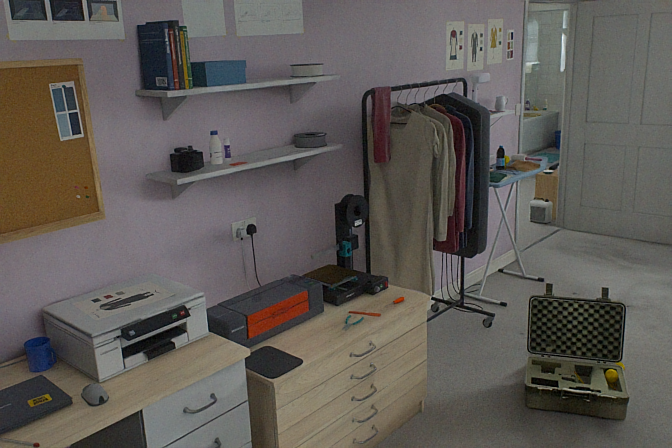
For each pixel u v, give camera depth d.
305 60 3.155
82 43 2.320
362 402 2.746
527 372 3.248
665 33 5.104
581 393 3.019
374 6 3.477
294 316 2.706
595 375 3.199
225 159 2.795
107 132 2.442
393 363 2.872
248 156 2.886
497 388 3.359
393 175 3.423
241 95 2.892
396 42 3.668
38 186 2.269
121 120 2.477
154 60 2.414
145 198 2.607
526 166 4.432
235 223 2.969
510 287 4.679
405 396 2.990
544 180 6.264
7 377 2.167
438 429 3.031
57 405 1.943
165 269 2.732
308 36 3.146
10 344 2.295
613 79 5.420
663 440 2.895
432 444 2.922
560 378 3.182
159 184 2.645
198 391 2.167
